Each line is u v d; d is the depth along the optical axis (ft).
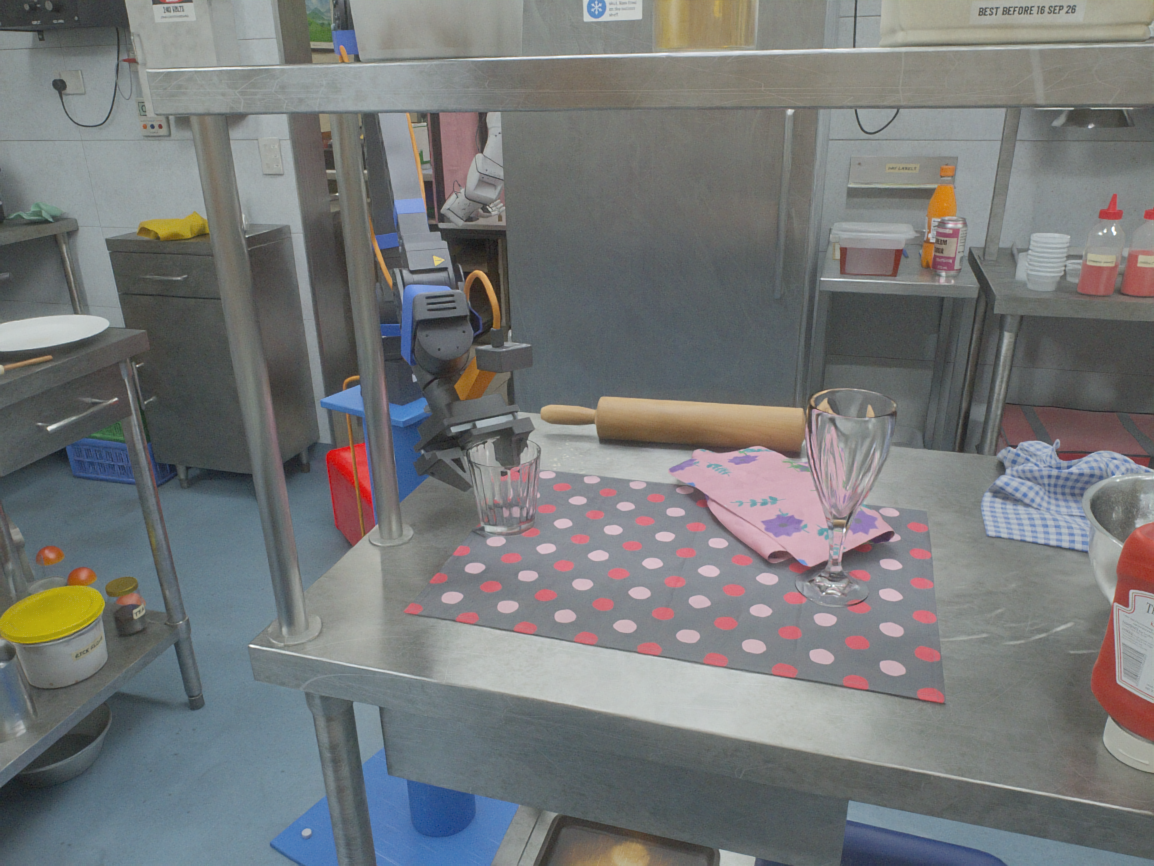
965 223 6.548
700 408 3.707
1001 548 2.934
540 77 1.692
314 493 10.273
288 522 2.422
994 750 2.071
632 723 2.212
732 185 5.922
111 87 9.801
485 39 1.958
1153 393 7.860
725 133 5.809
